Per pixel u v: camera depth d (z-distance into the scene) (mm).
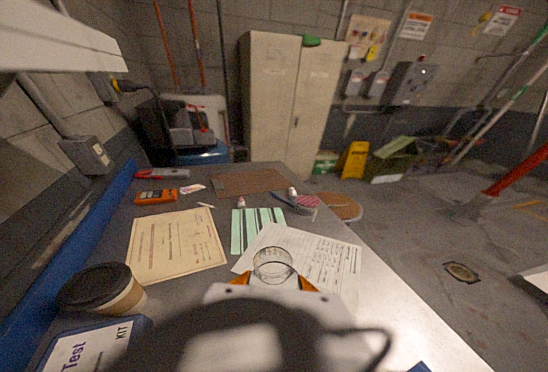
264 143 1906
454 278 1341
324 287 417
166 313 358
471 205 1855
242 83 1730
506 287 1299
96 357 262
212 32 1491
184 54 1543
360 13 1650
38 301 320
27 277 328
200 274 431
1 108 341
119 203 643
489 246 1632
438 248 1583
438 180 2722
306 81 1579
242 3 1419
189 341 54
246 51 1418
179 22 1405
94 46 185
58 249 399
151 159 1151
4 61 92
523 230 1844
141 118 860
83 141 463
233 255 481
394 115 2558
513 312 1154
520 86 2534
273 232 554
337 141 2627
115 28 990
